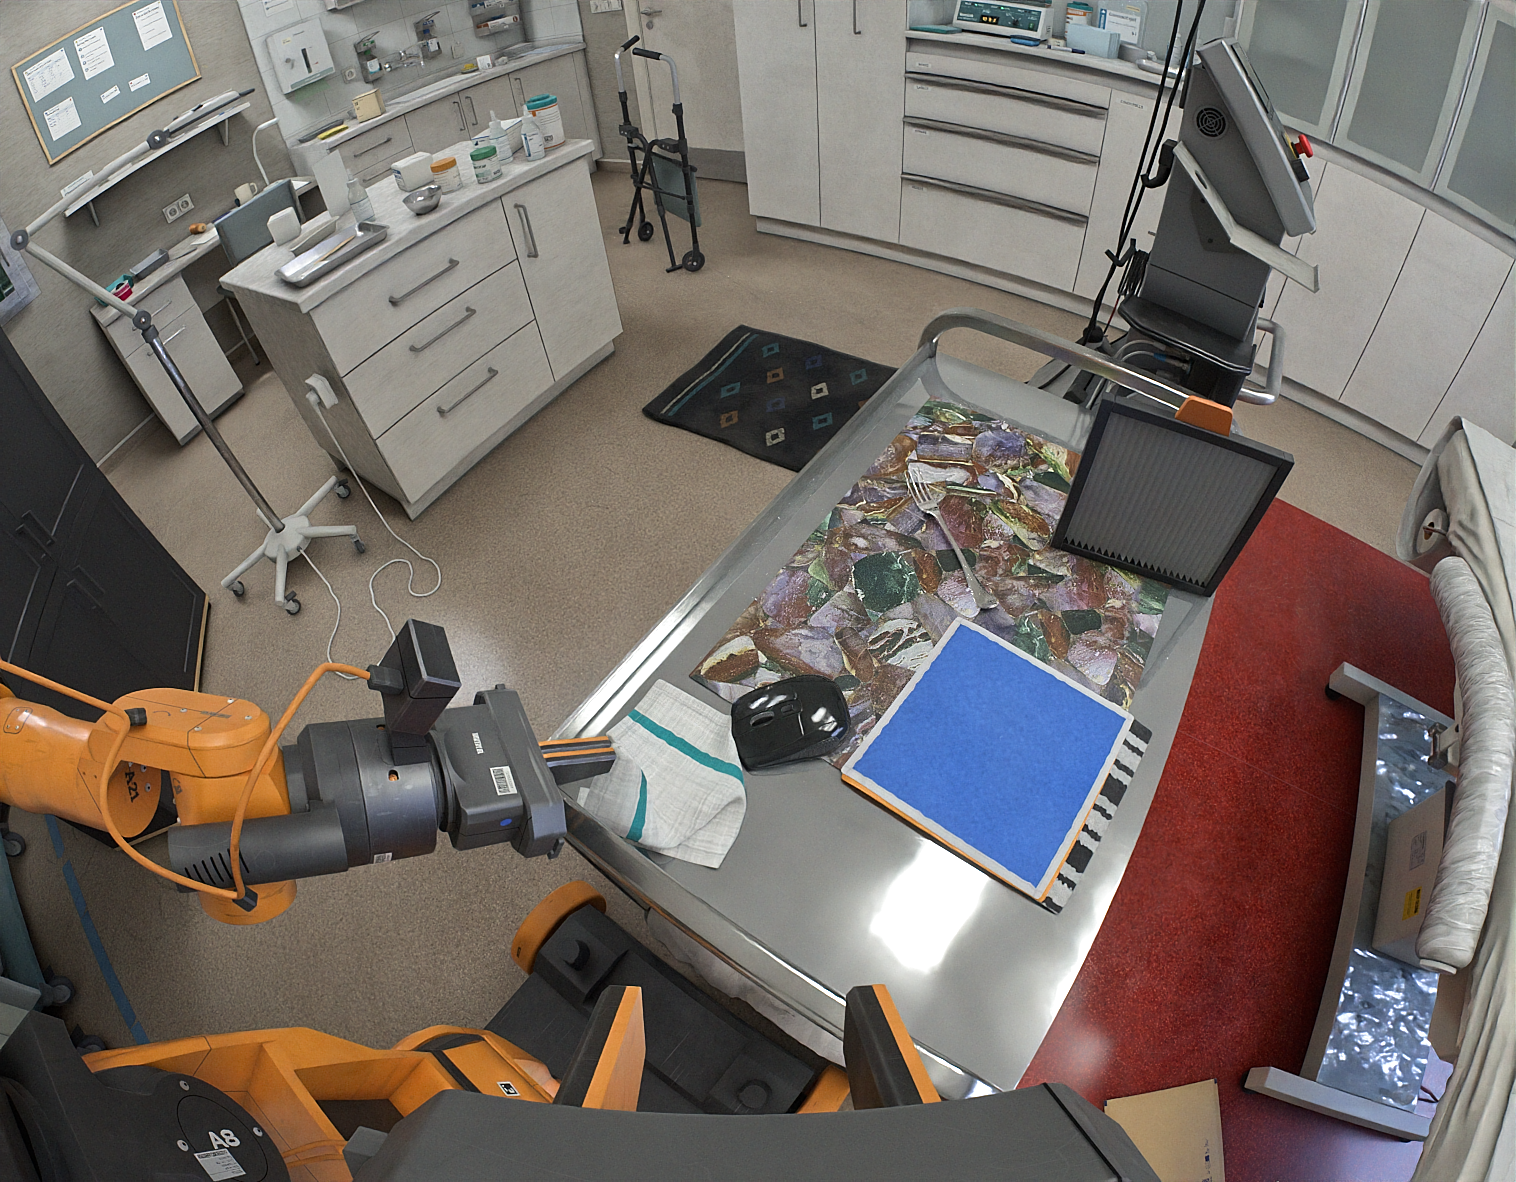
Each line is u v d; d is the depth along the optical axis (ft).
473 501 6.231
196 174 6.951
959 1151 0.212
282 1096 0.917
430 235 4.723
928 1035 1.402
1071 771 1.778
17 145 4.133
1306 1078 2.492
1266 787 3.923
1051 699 1.927
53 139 4.585
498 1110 0.231
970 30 6.310
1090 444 1.930
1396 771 3.488
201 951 3.495
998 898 1.606
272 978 3.442
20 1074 0.400
